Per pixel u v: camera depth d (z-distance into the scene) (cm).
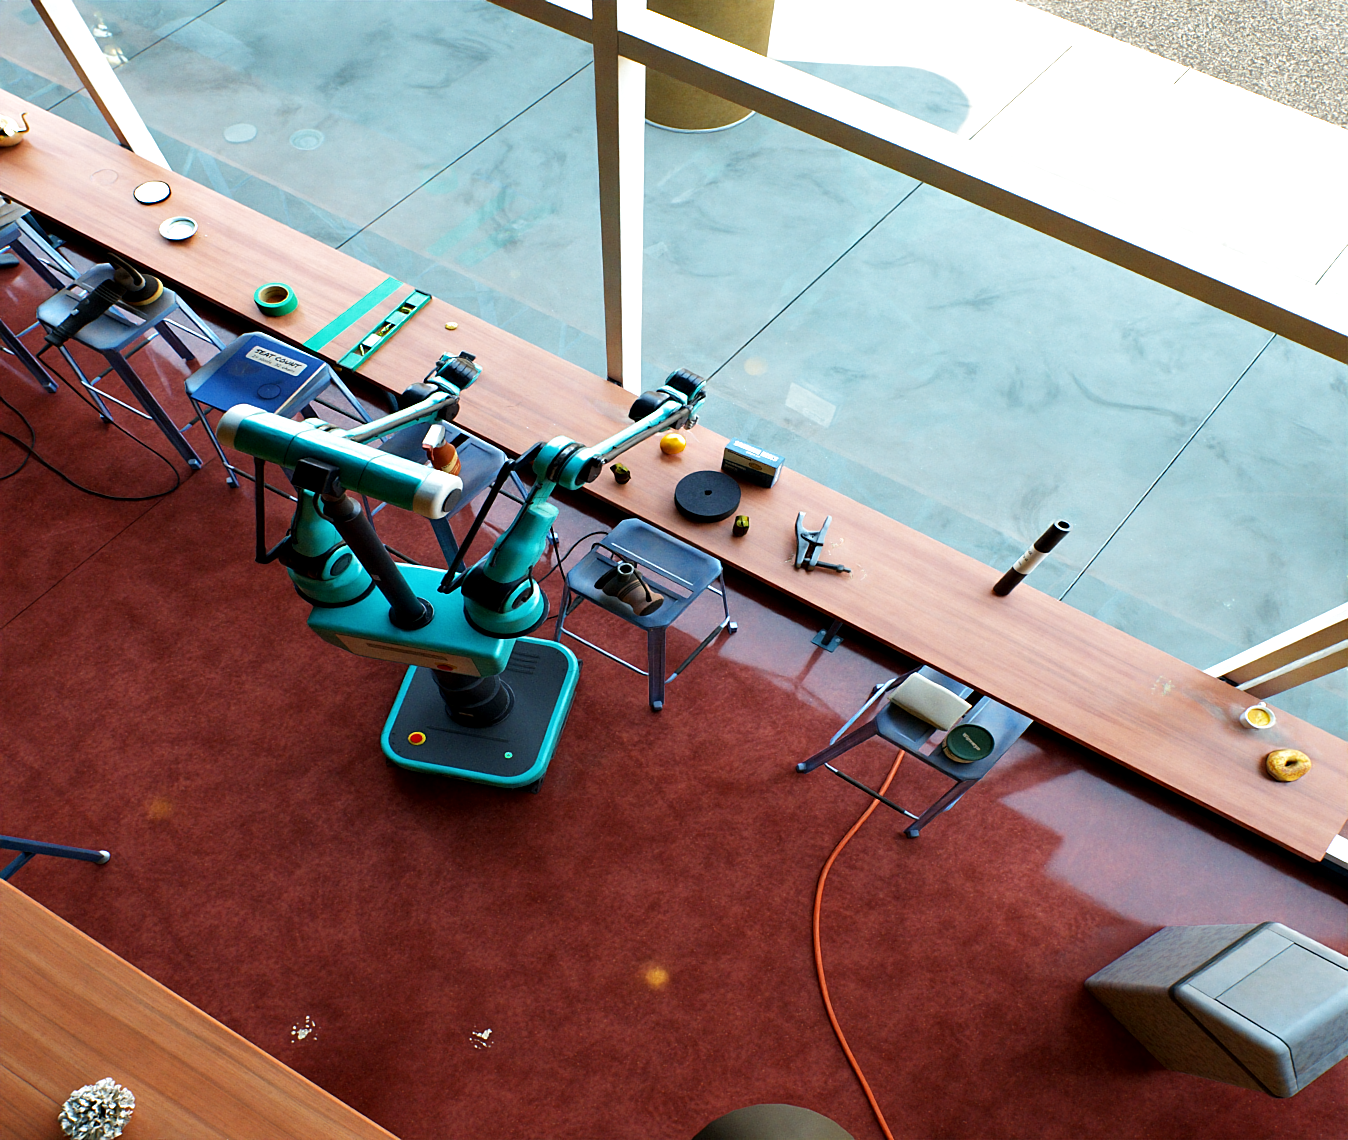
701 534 283.7
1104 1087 327.8
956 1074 328.2
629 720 370.9
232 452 408.7
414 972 335.7
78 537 392.6
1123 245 170.4
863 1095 325.1
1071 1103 325.7
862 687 378.2
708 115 472.5
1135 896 351.6
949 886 351.3
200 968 334.1
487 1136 317.5
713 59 182.9
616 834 355.1
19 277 439.3
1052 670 271.2
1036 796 364.3
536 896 346.2
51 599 382.4
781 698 375.7
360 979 334.3
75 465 404.6
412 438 328.1
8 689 368.5
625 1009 333.2
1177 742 264.5
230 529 395.7
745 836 356.0
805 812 359.9
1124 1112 325.0
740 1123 87.0
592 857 351.8
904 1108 323.9
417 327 307.7
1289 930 283.7
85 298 332.6
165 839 349.8
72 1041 229.8
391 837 352.4
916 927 345.8
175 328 431.0
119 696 368.8
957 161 175.0
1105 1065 330.4
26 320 430.7
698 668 379.3
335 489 172.2
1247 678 269.9
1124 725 265.8
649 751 366.7
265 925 339.9
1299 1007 262.9
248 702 369.4
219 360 337.3
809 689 377.4
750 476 288.2
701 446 294.5
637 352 297.8
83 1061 228.3
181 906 341.4
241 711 368.0
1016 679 269.9
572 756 365.2
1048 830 359.7
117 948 335.6
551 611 386.3
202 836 350.6
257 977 333.6
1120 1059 331.2
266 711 368.3
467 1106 320.6
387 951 338.0
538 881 348.2
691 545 285.0
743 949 341.5
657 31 185.3
